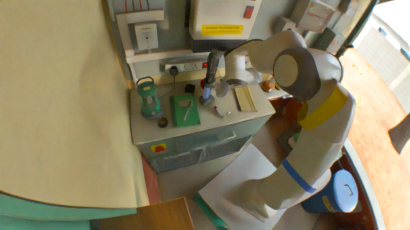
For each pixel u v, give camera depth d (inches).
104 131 15.53
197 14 20.30
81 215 7.09
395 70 142.76
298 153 12.69
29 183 3.91
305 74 9.66
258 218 22.94
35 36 5.18
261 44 16.17
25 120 4.56
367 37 180.89
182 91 35.95
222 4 19.86
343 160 47.09
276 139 69.87
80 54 11.49
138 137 27.80
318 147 10.71
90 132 12.02
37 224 6.95
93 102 13.78
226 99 36.40
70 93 9.46
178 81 37.72
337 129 9.37
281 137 66.57
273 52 14.40
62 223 10.52
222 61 35.66
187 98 34.32
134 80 30.76
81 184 8.47
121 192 15.81
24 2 3.51
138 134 28.15
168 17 22.85
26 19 4.09
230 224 22.30
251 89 39.77
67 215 5.77
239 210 23.86
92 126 12.68
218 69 36.23
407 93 125.92
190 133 31.15
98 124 14.21
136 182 23.92
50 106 6.84
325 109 9.60
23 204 3.07
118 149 19.14
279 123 76.67
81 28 11.49
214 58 23.79
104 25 19.02
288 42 12.76
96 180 10.89
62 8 7.65
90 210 8.37
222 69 39.05
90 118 12.54
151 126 29.56
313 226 47.18
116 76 24.60
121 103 25.67
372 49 178.51
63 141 7.69
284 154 66.40
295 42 12.60
